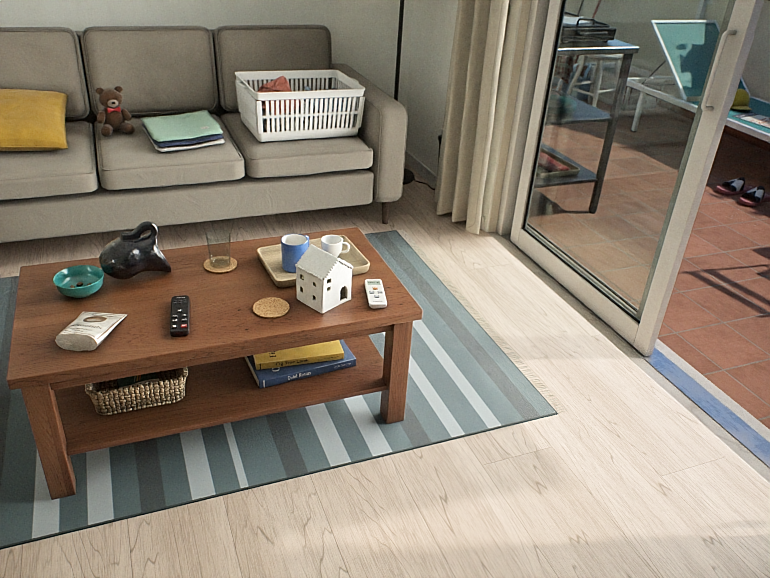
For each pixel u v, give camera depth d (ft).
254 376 6.736
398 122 10.033
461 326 8.604
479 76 9.958
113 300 6.137
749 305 9.521
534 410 7.290
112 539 5.611
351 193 10.408
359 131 10.721
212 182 9.662
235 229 10.614
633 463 6.720
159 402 6.315
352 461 6.497
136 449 6.465
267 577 5.392
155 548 5.561
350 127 10.258
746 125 13.419
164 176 9.120
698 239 11.296
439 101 11.950
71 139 9.577
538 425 7.118
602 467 6.648
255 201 9.891
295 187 10.014
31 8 10.239
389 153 10.233
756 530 6.087
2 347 7.688
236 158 9.455
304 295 6.232
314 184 10.103
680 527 6.066
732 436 7.148
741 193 13.193
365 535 5.793
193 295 6.288
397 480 6.348
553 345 8.396
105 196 9.089
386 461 6.548
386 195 10.578
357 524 5.887
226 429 6.768
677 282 9.975
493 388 7.571
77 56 9.988
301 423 6.905
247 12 11.386
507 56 9.755
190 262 6.812
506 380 7.709
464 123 10.262
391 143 10.162
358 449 6.637
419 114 12.795
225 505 5.980
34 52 9.705
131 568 5.390
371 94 10.455
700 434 7.145
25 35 9.626
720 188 13.145
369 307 6.287
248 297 6.313
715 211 12.371
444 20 11.356
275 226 10.787
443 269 9.898
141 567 5.403
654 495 6.375
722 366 8.223
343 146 10.024
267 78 10.510
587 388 7.702
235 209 9.838
